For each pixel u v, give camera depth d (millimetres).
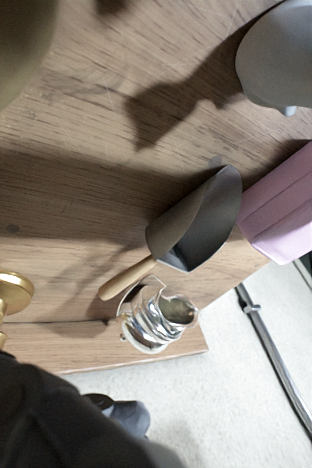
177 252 247
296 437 467
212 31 127
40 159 158
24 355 299
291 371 582
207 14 120
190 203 196
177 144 178
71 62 121
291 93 117
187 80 145
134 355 380
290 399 520
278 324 683
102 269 279
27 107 132
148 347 298
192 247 252
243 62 131
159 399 375
